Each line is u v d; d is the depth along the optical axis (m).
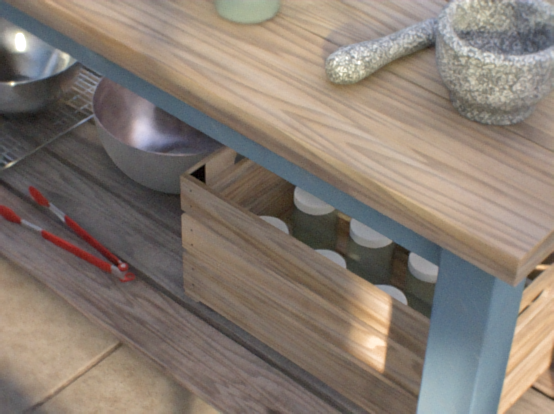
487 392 1.363
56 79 2.215
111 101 2.238
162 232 2.114
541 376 1.898
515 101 1.237
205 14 1.419
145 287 2.017
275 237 1.771
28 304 2.303
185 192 1.865
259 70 1.342
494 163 1.236
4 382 2.165
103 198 2.174
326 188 1.363
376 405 1.808
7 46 2.389
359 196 1.239
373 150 1.246
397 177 1.216
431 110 1.297
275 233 1.766
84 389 2.158
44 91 2.217
